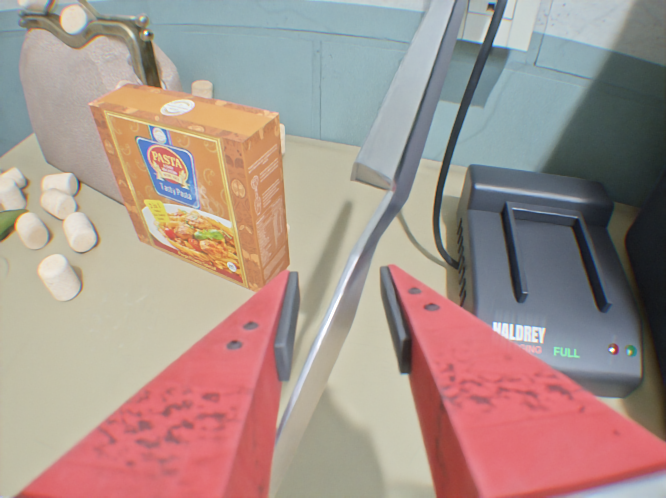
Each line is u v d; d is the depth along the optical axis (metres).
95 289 0.296
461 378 0.051
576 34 0.305
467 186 0.314
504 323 0.235
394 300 0.082
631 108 0.329
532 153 0.394
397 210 0.103
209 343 0.065
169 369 0.057
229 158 0.218
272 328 0.070
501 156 0.408
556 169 0.397
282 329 0.074
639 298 0.300
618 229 0.361
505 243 0.277
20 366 0.244
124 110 0.235
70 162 0.360
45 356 0.251
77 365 0.249
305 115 0.444
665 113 0.319
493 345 0.058
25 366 0.244
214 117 0.226
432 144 0.423
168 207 0.278
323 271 0.316
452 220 0.362
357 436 0.226
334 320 0.085
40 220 0.326
